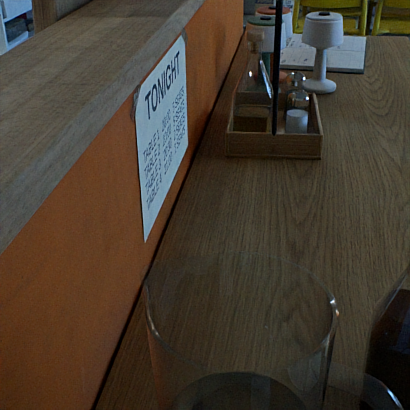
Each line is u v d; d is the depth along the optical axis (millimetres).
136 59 525
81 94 429
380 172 871
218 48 1163
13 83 454
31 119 386
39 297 377
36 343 377
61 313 417
